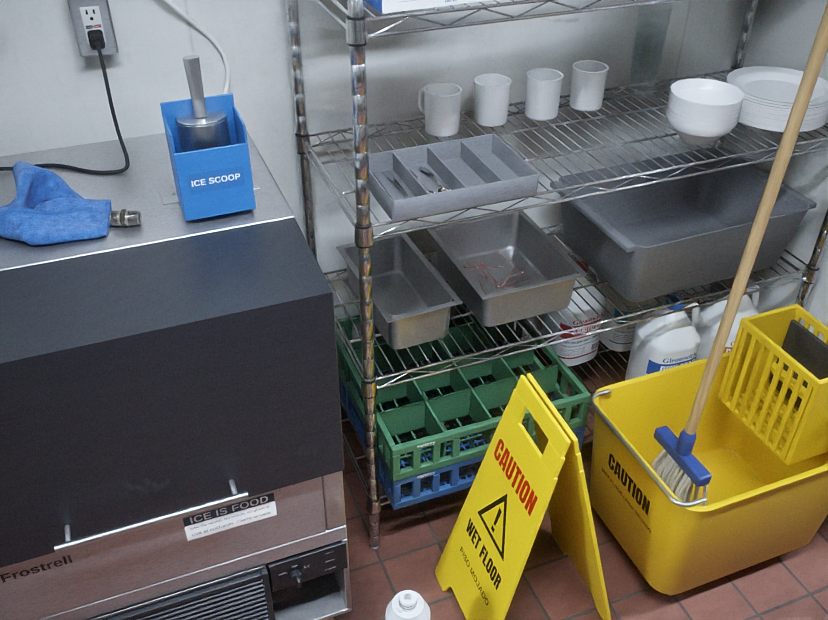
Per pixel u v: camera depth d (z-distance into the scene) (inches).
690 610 74.60
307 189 73.66
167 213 54.99
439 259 79.24
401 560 78.79
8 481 47.46
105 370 45.71
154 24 63.03
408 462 73.94
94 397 46.44
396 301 75.87
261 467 54.43
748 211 84.12
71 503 50.12
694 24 81.82
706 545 68.69
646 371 84.31
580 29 77.28
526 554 62.85
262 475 54.88
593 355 91.91
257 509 57.78
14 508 48.71
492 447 67.60
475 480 70.24
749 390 73.79
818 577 77.54
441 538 80.91
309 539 61.75
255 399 50.95
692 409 69.51
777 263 87.74
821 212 80.70
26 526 49.81
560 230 86.67
